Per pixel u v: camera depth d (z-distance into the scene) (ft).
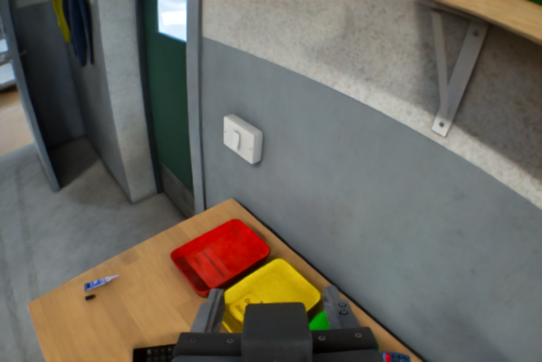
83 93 6.922
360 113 1.617
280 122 2.097
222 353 0.499
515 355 1.465
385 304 2.105
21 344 3.970
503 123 1.114
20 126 8.718
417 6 1.139
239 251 2.432
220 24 2.088
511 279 1.348
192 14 2.209
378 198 1.779
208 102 2.643
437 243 1.605
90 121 7.380
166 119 5.367
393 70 1.373
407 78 1.342
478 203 1.343
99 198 6.737
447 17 1.075
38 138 5.627
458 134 1.285
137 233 6.176
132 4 4.254
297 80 1.824
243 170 2.689
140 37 4.682
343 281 2.338
